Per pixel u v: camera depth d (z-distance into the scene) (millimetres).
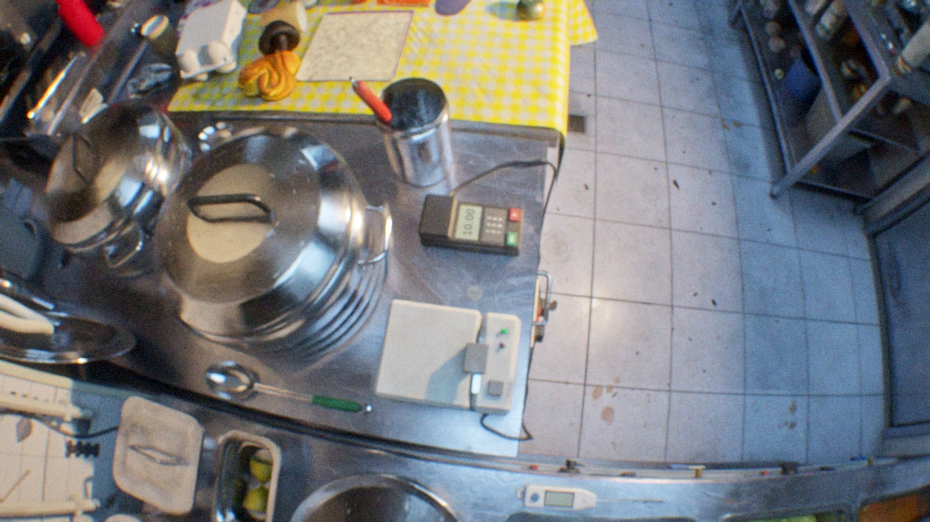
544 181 825
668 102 2028
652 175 1875
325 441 651
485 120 874
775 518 602
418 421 674
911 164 1372
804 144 1716
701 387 1545
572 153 1914
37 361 432
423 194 817
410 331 620
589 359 1597
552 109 877
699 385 1548
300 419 672
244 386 688
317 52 953
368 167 840
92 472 531
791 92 1814
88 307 737
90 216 601
